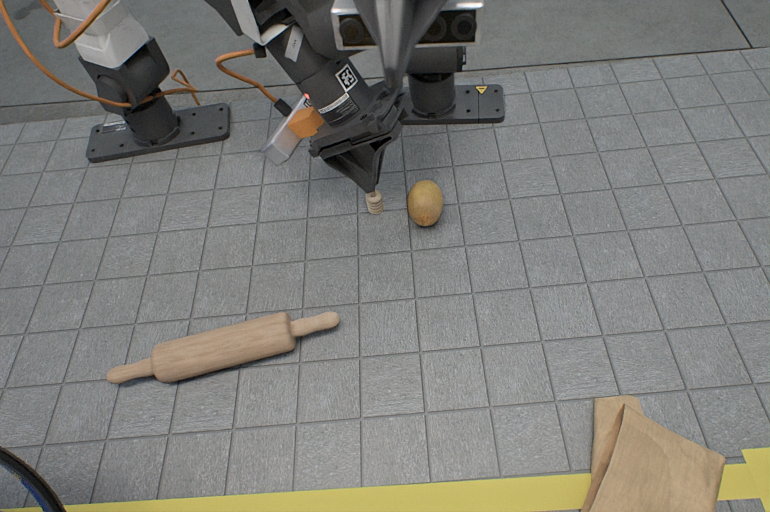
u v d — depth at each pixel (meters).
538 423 0.485
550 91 0.735
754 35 1.907
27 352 0.566
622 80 0.737
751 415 0.474
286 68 0.474
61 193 0.695
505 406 0.496
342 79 0.481
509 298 0.559
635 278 0.561
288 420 0.504
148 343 0.561
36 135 0.764
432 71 0.627
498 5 2.131
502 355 0.524
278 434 0.497
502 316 0.548
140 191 0.686
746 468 0.450
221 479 0.478
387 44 0.218
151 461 0.491
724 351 0.509
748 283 0.548
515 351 0.525
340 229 0.627
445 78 0.663
